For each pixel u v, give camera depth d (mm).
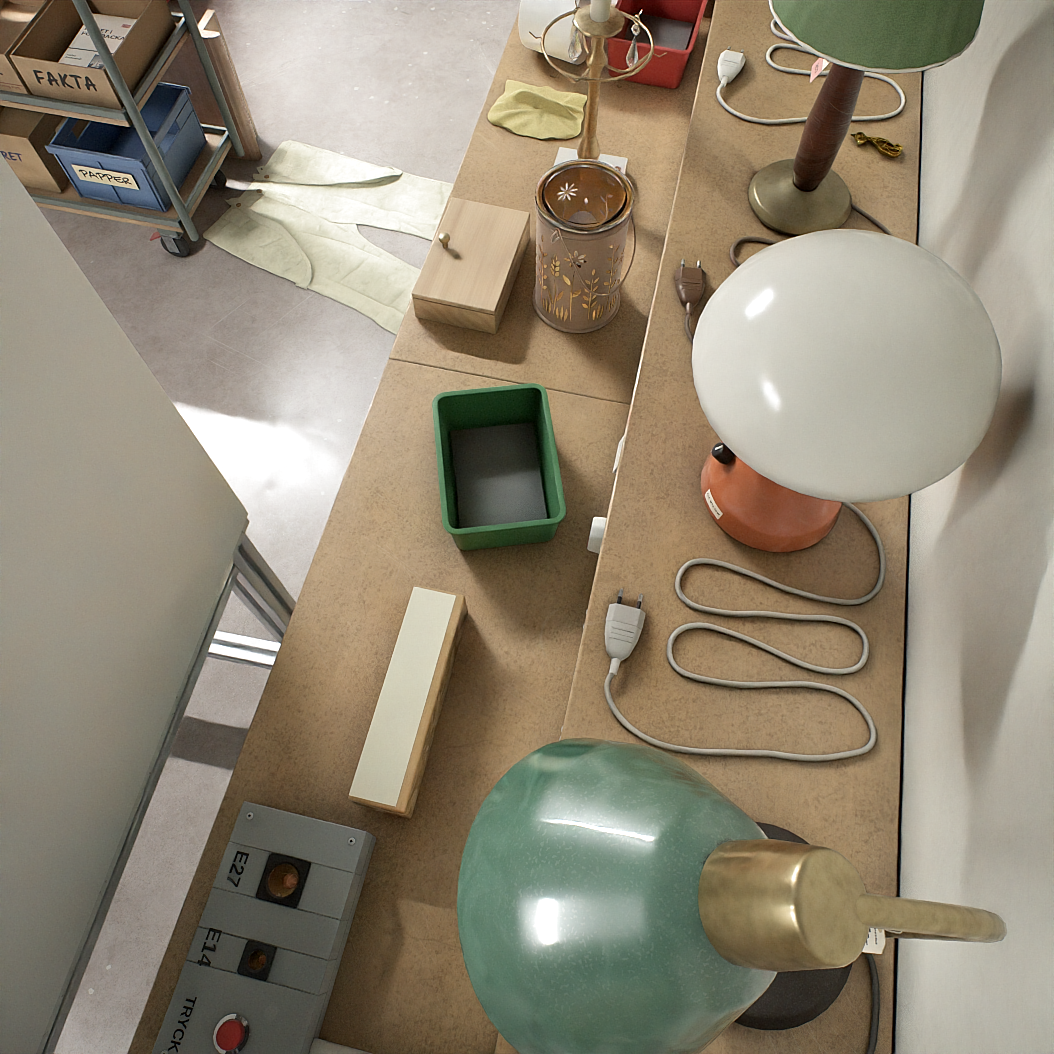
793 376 568
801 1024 624
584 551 1005
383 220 2450
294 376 2209
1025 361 652
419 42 2821
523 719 915
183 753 1775
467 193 1268
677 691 748
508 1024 367
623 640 752
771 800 707
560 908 346
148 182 2144
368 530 1016
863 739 730
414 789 848
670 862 335
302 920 770
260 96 2696
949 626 689
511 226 1173
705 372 623
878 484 584
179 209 2160
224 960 756
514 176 1285
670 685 750
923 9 715
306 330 2277
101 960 1602
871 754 724
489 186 1275
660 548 810
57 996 841
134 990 1580
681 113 1350
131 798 917
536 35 1342
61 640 741
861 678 754
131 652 862
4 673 675
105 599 798
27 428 650
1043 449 595
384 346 2255
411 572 992
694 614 780
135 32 1912
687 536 816
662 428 871
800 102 1097
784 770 718
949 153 947
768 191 996
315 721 913
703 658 762
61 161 2151
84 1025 1555
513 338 1147
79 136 2208
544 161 1300
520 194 1268
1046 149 694
